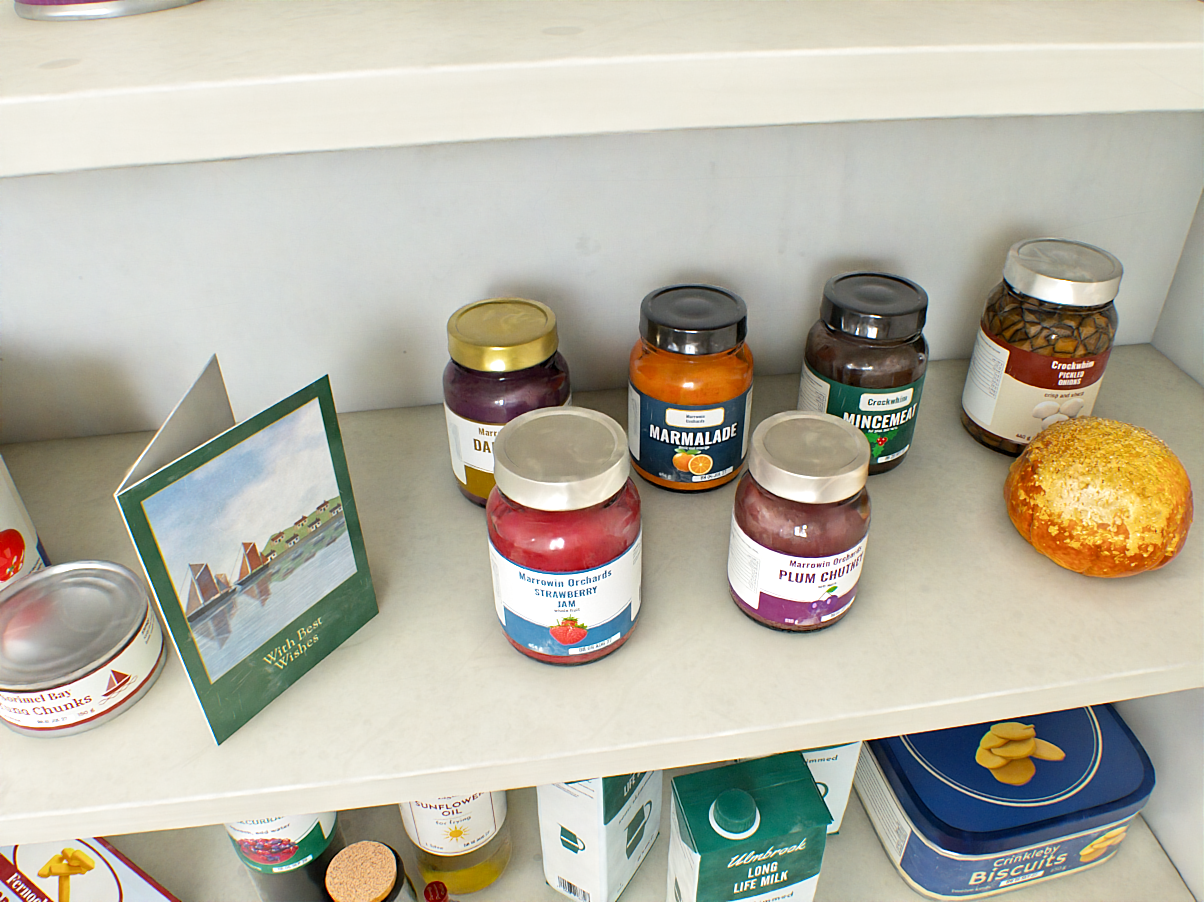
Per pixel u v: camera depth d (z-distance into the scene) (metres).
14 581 0.469
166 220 0.569
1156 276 0.702
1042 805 0.706
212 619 0.406
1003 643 0.481
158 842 0.782
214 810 0.417
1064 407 0.578
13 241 0.560
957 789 0.719
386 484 0.594
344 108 0.254
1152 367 0.703
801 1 0.322
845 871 0.760
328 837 0.705
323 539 0.449
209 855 0.773
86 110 0.244
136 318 0.602
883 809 0.766
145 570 0.369
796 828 0.587
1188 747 0.732
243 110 0.250
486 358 0.511
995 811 0.703
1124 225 0.672
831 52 0.265
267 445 0.401
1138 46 0.277
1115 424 0.517
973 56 0.271
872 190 0.628
